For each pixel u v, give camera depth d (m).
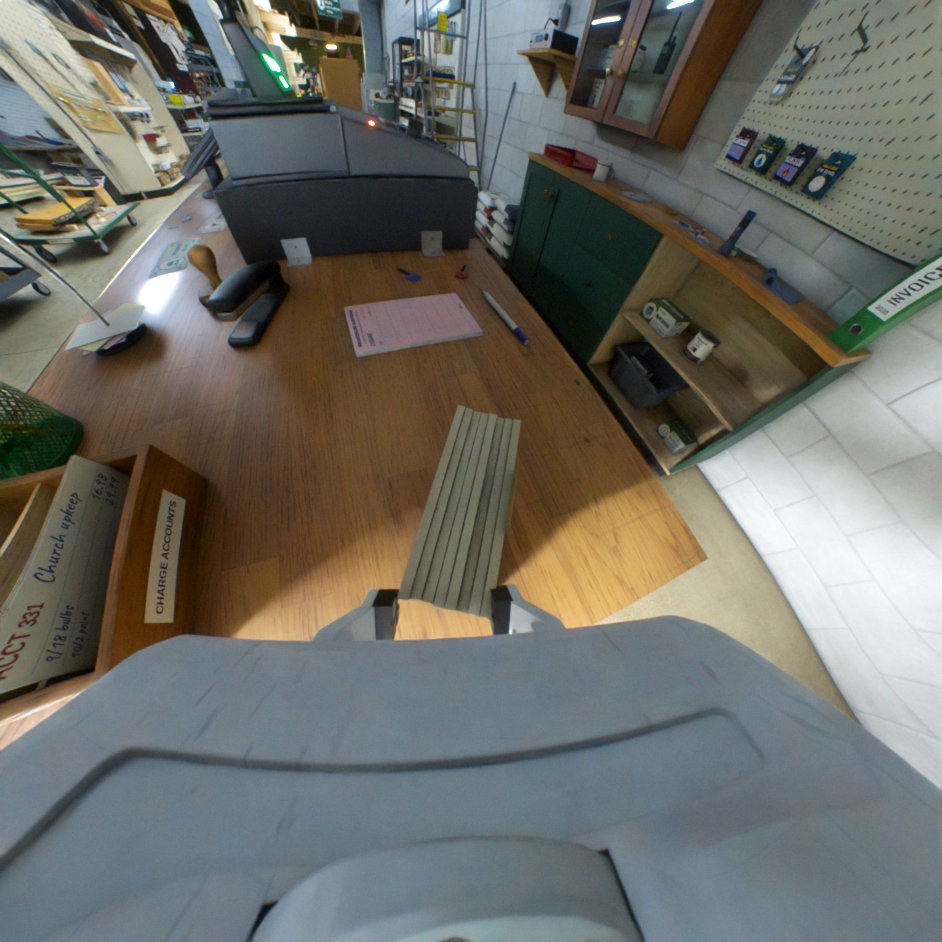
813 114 0.646
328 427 0.252
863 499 0.808
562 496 0.246
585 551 0.222
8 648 0.085
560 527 0.230
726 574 1.161
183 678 0.057
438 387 0.296
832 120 0.621
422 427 0.266
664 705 0.057
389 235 0.431
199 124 3.695
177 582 0.154
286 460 0.229
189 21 7.772
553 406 0.304
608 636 0.083
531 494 0.243
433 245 0.467
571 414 0.301
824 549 0.955
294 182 0.325
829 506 0.923
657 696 0.060
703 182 1.040
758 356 1.064
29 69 2.024
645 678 0.066
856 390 0.776
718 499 1.379
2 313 1.452
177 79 3.990
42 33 1.949
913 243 0.564
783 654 0.989
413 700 0.060
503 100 2.107
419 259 0.452
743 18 0.702
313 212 0.365
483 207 2.417
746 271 0.830
